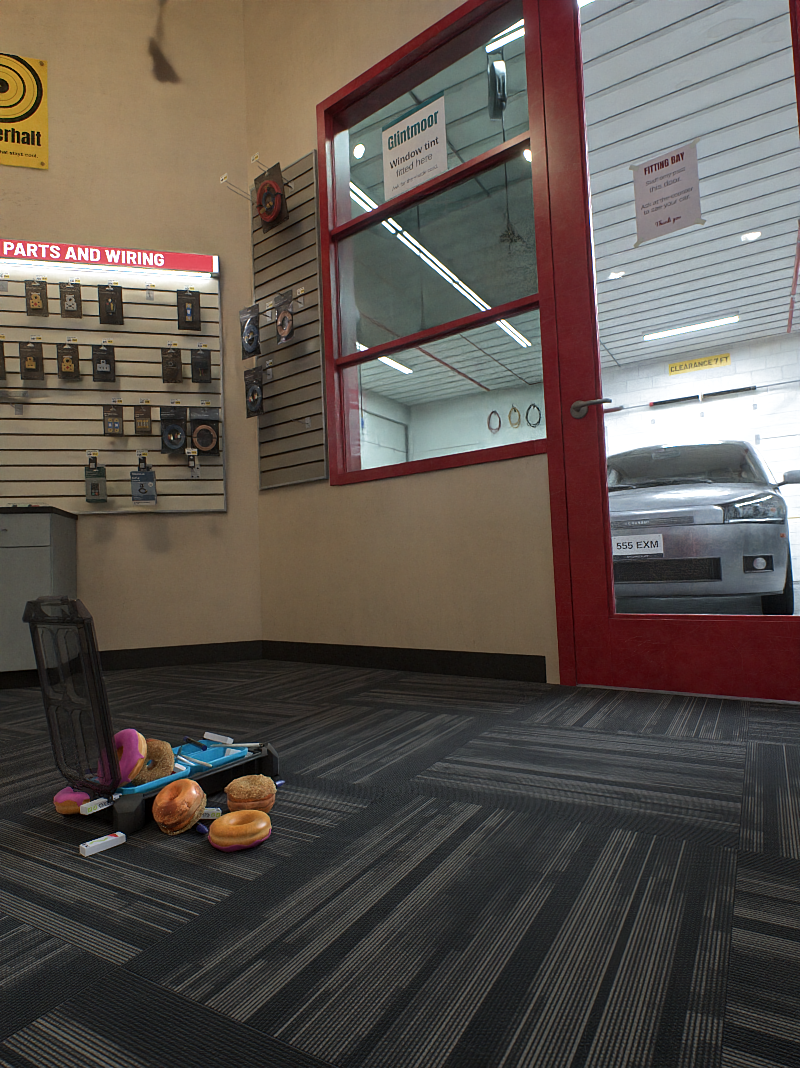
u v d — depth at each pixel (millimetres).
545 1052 559
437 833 1027
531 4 2326
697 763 1318
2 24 3104
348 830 1054
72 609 1056
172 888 882
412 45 2667
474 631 2450
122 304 3075
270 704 2096
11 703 2308
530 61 2325
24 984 684
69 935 776
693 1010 602
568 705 1897
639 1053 553
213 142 3324
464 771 1330
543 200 2284
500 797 1173
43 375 2976
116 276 3145
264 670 2840
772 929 726
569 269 2221
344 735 1662
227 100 3356
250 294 3323
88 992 667
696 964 670
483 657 2420
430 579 2583
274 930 768
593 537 2153
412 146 2720
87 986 677
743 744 1435
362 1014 616
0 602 2594
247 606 3221
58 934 779
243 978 679
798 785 1170
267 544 3214
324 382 2964
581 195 2198
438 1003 627
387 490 2731
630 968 668
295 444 3068
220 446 3219
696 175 1983
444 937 738
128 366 3133
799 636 1781
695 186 1985
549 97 2278
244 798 1110
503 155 2436
